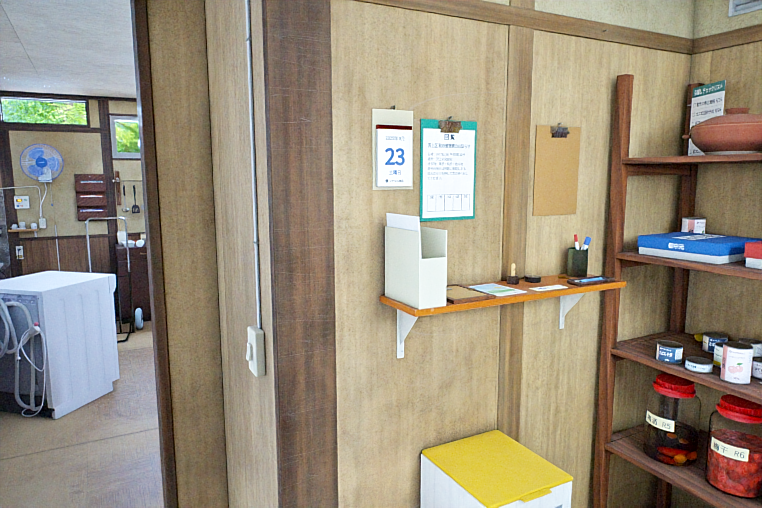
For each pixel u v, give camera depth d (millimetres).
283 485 995
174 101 1310
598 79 1957
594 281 1797
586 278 1858
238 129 1106
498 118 1770
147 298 5999
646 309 2252
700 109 2058
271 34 882
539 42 1810
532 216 1893
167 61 1291
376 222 1609
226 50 1149
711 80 2117
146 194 1308
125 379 4324
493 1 1703
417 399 1761
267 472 1094
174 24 1288
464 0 1645
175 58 1299
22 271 5808
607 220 2074
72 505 2668
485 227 1802
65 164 5872
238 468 1349
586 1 1883
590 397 2158
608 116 2005
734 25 2028
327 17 922
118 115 6045
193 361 1410
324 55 928
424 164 1656
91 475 2935
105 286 3996
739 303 2083
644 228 2181
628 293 2185
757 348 1883
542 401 2033
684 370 1830
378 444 1713
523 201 1858
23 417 3646
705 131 1762
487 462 1697
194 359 1410
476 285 1787
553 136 1884
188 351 1401
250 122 997
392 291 1595
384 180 1587
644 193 2154
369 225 1599
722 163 1988
